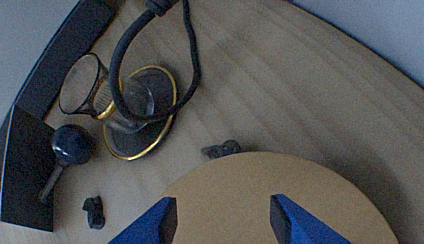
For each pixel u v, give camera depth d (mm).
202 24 334
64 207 407
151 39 377
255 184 191
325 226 87
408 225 193
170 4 155
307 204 172
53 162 436
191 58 324
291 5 277
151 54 370
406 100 207
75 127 359
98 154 385
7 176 340
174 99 315
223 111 296
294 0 277
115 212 348
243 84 289
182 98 298
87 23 413
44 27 377
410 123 203
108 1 469
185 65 334
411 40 167
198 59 326
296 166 179
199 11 342
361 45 233
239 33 304
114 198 353
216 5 330
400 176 202
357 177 220
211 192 206
